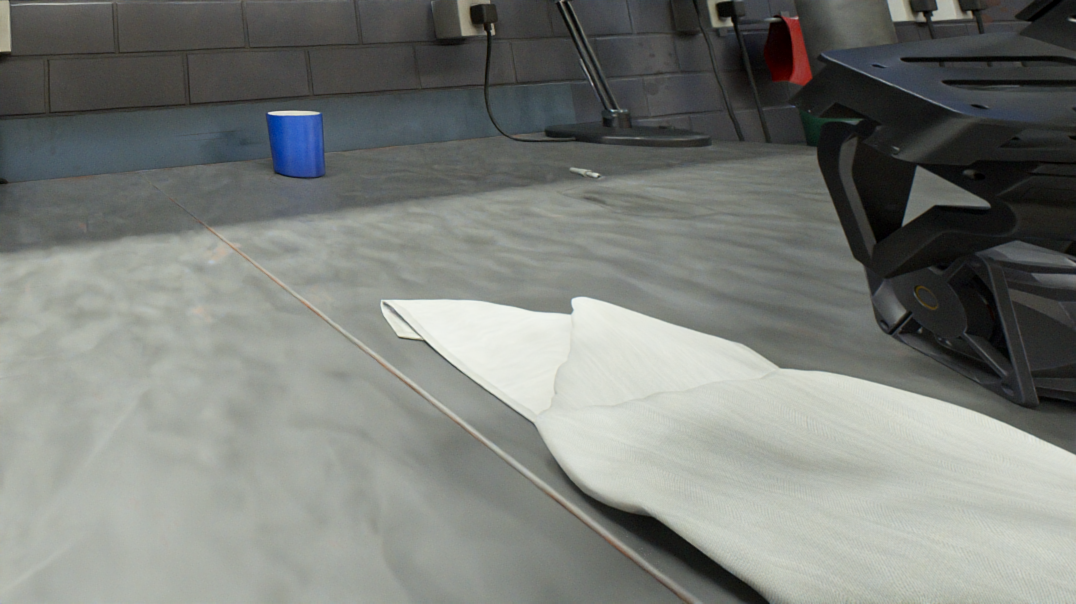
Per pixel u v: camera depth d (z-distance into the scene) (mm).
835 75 154
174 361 194
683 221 326
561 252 284
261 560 113
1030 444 121
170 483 136
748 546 99
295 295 248
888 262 171
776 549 97
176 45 675
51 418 165
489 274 259
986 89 147
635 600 101
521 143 666
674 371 154
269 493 131
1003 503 100
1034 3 145
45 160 585
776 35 911
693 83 897
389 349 195
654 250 280
